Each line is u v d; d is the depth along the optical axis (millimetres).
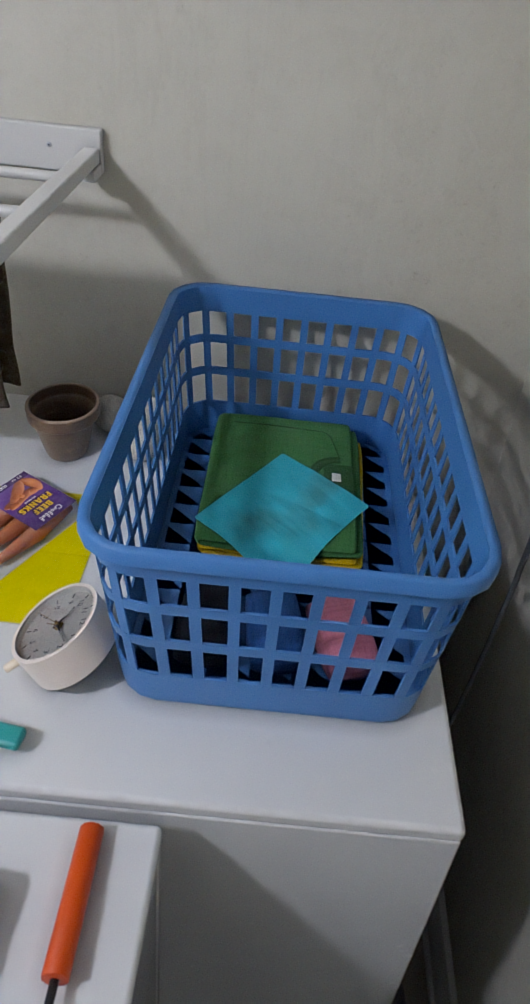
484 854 1257
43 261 1230
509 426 1359
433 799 769
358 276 1217
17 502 1046
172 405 1121
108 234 1200
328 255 1200
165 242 1202
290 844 770
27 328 1299
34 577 969
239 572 672
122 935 642
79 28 1040
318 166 1125
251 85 1069
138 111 1095
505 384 1313
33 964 619
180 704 834
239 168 1133
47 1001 582
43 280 1249
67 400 1201
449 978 1344
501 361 1288
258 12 1018
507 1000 1093
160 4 1019
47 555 1003
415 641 905
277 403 1357
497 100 1063
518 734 1160
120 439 821
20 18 1037
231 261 1214
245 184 1145
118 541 830
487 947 1197
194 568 672
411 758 805
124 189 1159
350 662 764
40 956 624
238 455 1123
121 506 839
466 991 1275
